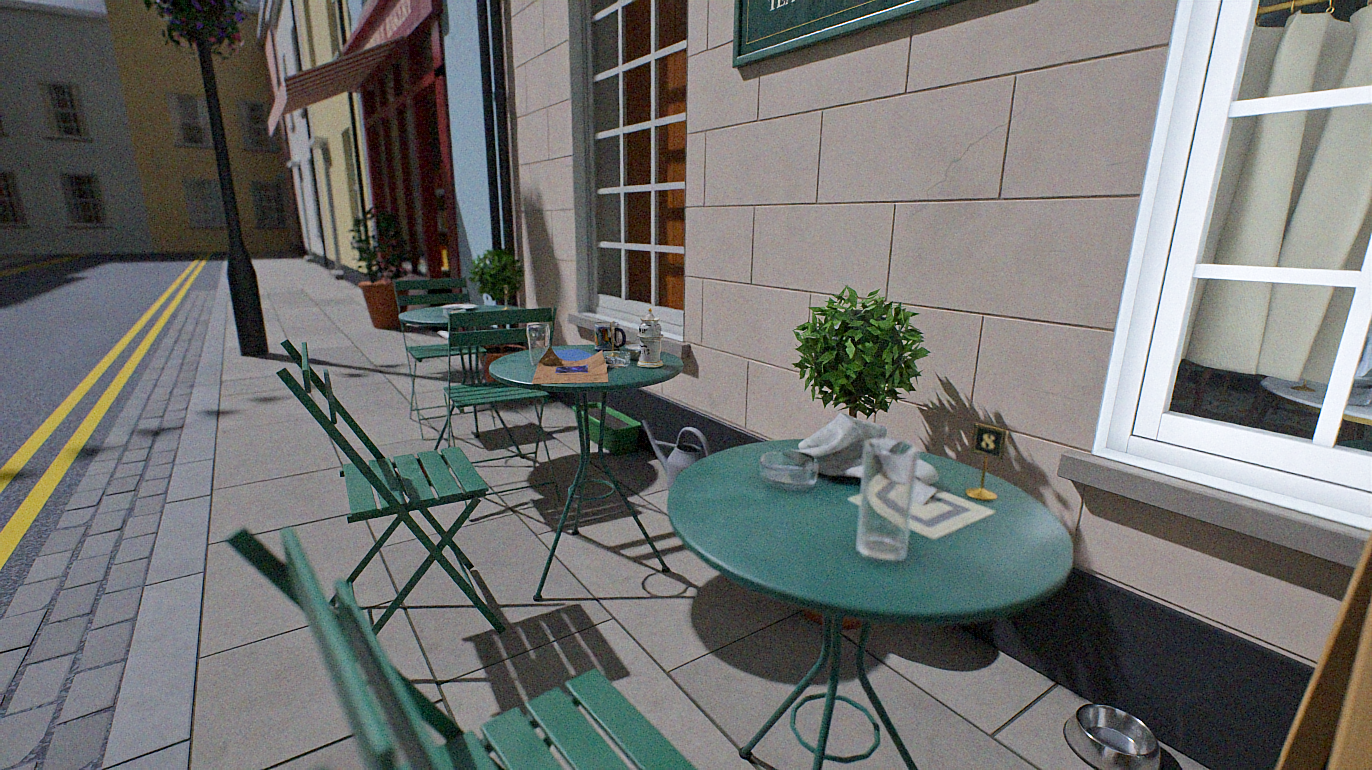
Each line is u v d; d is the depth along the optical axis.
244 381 4.543
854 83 1.899
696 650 1.736
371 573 2.094
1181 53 1.301
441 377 4.717
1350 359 1.175
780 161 2.196
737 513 0.951
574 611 1.903
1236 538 1.286
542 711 0.915
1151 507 1.404
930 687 1.605
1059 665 1.610
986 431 1.000
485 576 2.084
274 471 2.929
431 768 0.480
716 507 0.970
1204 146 1.301
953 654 1.729
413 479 1.729
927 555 0.836
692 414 2.842
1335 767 0.702
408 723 0.523
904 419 1.916
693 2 2.466
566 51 3.394
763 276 2.349
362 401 4.079
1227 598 1.312
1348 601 0.787
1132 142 1.340
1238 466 1.322
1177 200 1.346
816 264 2.124
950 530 0.903
